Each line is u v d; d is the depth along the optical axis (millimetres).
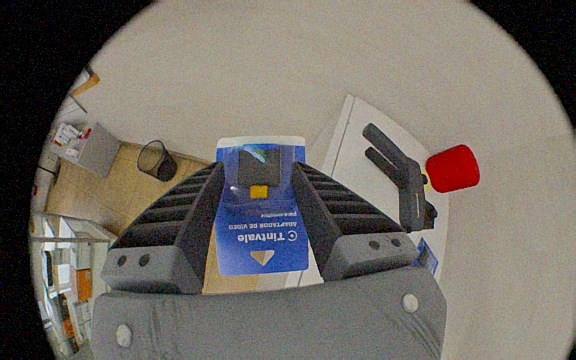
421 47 107
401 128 325
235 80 294
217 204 92
